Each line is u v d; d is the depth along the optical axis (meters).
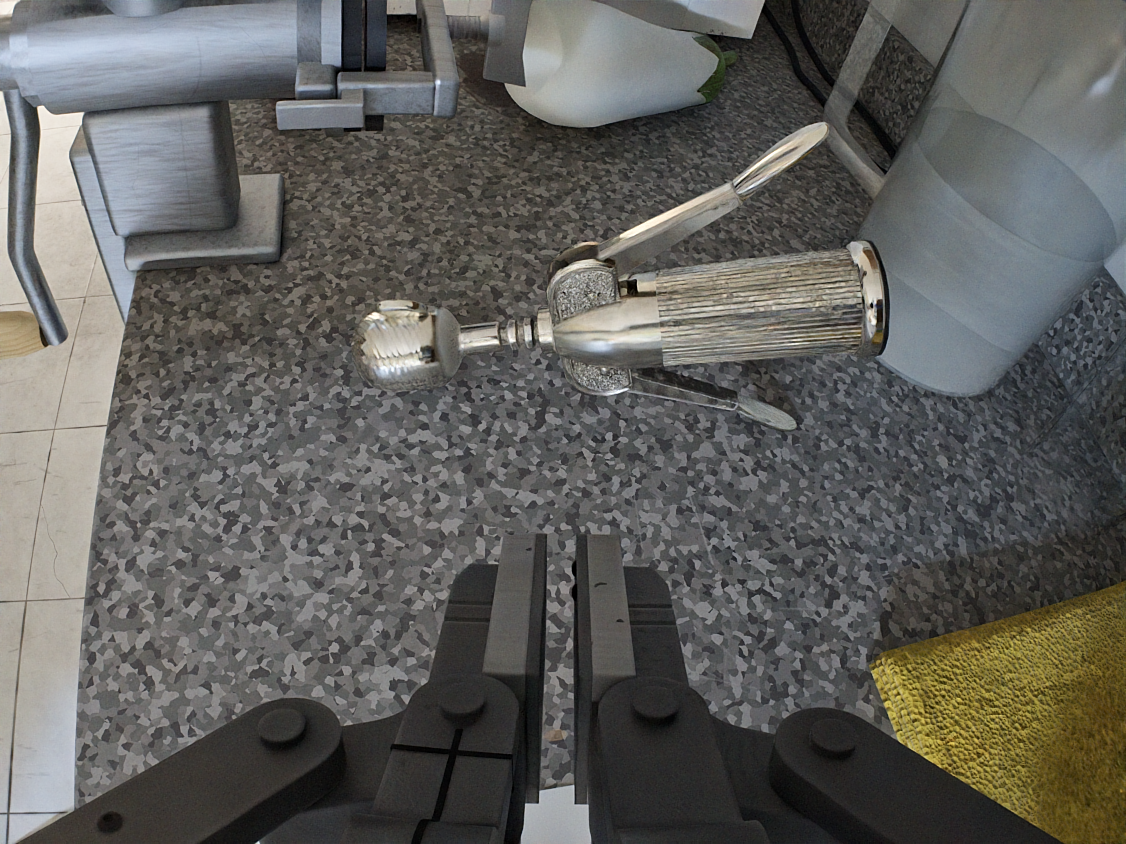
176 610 0.243
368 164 0.399
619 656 0.090
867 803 0.066
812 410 0.348
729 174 0.451
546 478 0.301
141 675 0.228
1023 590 0.308
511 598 0.101
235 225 0.341
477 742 0.075
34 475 1.161
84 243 1.488
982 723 0.253
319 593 0.257
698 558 0.292
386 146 0.411
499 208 0.394
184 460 0.277
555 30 0.381
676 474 0.313
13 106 0.264
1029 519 0.332
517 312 0.352
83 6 0.233
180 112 0.284
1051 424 0.374
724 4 0.526
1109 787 0.243
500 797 0.068
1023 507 0.336
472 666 0.094
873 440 0.344
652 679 0.085
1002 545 0.320
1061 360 0.395
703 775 0.071
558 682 0.254
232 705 0.229
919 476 0.336
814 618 0.284
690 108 0.492
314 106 0.242
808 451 0.333
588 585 0.105
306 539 0.268
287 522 0.271
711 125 0.483
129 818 0.061
